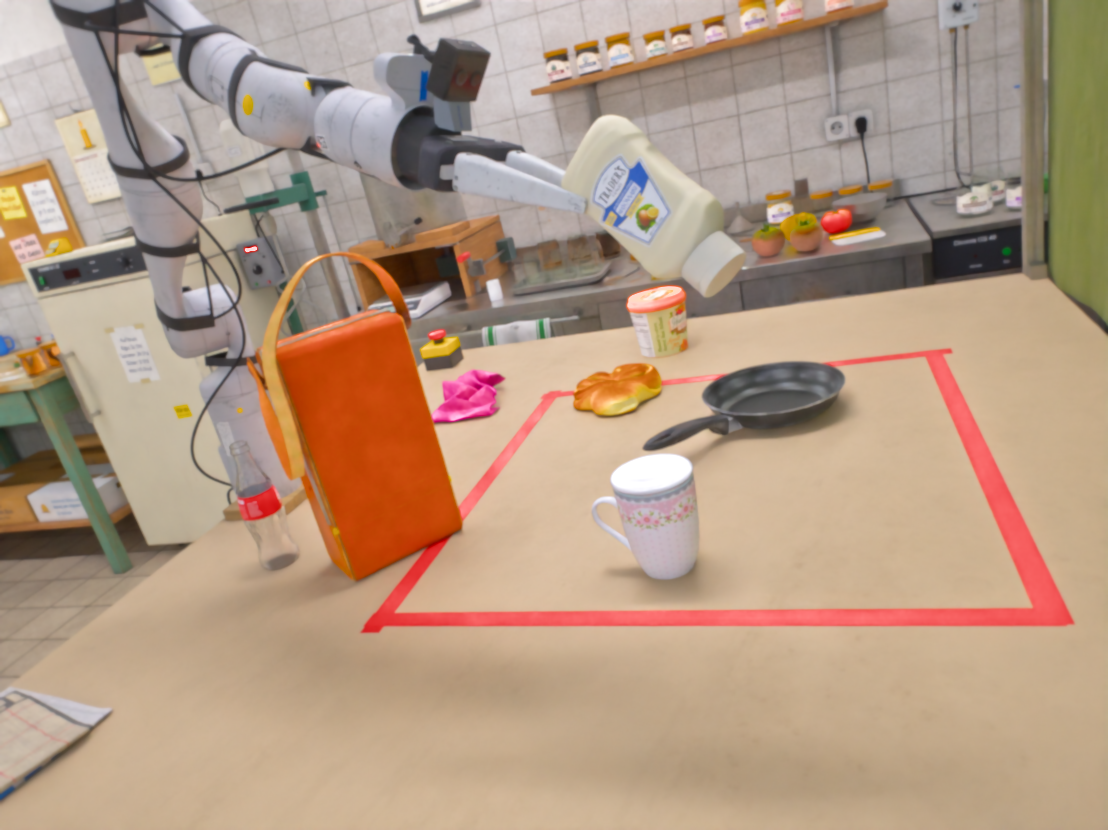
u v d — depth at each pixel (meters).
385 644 0.847
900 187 2.585
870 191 2.569
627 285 2.264
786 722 0.626
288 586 1.016
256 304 3.238
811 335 1.480
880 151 2.579
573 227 2.945
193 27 0.820
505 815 0.602
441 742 0.690
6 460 4.139
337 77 2.961
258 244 3.095
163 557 3.373
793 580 0.794
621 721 0.666
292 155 3.008
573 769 0.629
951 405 1.080
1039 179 1.453
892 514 0.865
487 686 0.746
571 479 1.127
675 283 2.213
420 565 0.990
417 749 0.688
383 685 0.782
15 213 3.585
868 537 0.835
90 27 0.802
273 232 2.863
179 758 0.748
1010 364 1.163
